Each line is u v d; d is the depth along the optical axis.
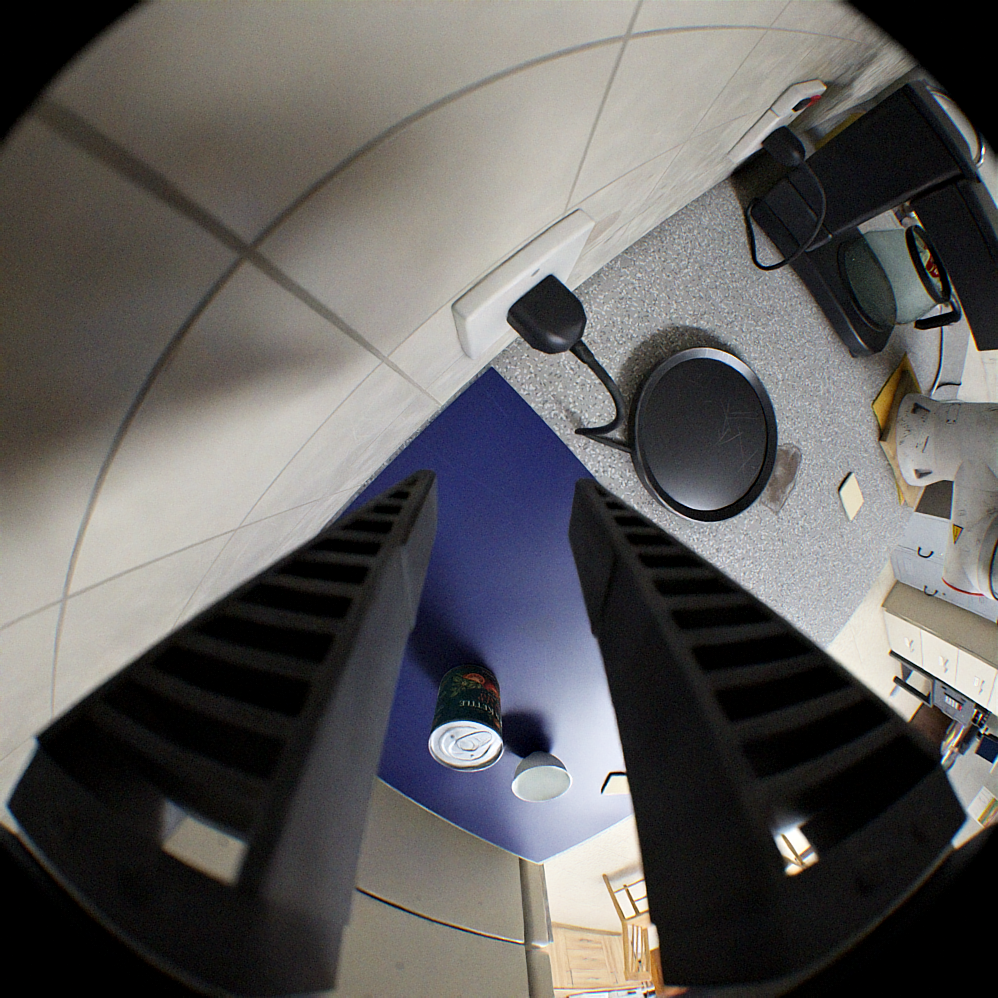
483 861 0.437
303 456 0.175
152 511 0.088
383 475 0.381
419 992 0.152
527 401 0.375
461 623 0.400
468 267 0.140
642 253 0.356
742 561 0.398
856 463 0.386
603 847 1.554
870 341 0.324
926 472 0.327
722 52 0.057
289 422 0.133
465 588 0.395
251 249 0.053
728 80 0.082
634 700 0.056
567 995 1.007
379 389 0.189
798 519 0.394
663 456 0.367
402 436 0.346
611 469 0.384
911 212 0.366
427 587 0.395
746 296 0.361
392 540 0.072
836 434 0.381
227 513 0.144
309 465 0.194
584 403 0.376
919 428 0.318
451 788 0.431
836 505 0.393
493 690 0.373
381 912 0.252
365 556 0.066
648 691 0.052
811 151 0.319
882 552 0.404
